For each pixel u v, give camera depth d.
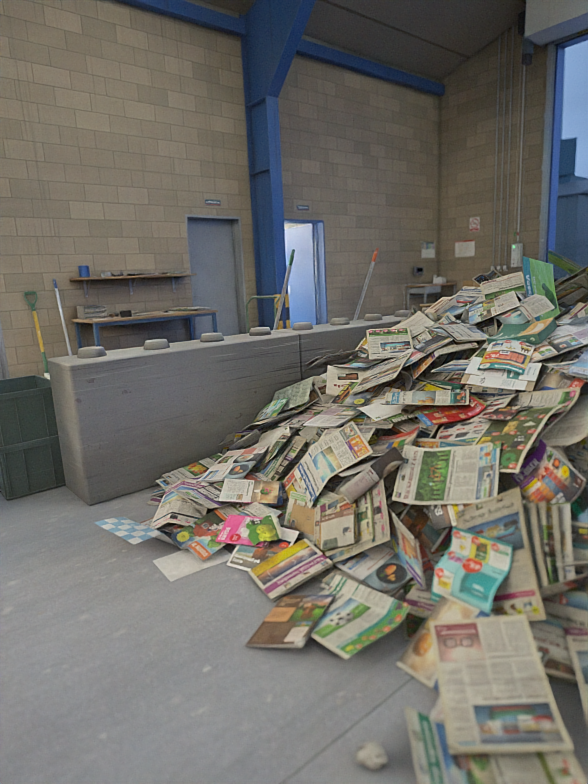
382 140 9.246
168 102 6.702
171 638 1.796
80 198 6.176
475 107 9.578
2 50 5.498
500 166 9.415
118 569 2.256
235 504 2.637
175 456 3.227
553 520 1.716
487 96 9.377
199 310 6.662
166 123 6.721
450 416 2.429
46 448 3.160
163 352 3.092
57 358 3.020
